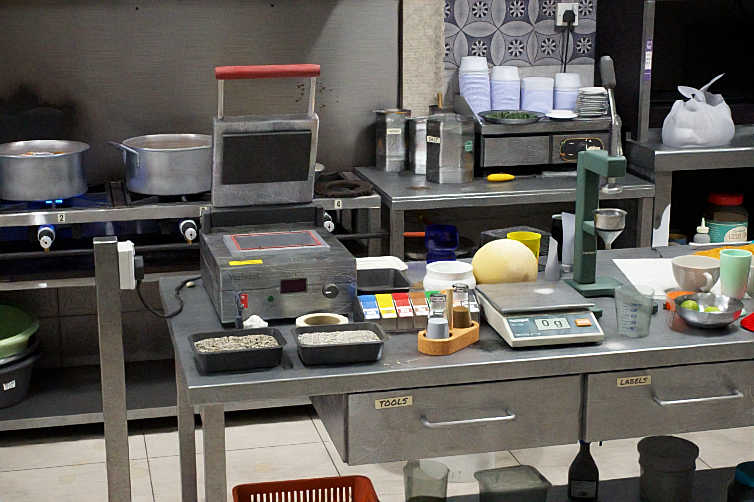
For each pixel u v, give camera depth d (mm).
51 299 4710
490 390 2493
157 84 4605
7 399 4320
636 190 4453
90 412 4294
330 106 4776
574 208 5120
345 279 2727
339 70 4751
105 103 4577
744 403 2640
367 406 2440
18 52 4465
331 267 2712
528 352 2535
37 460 4172
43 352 4752
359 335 2530
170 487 3966
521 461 4158
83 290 4730
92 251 4101
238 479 4024
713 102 4690
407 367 2449
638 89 4605
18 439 4345
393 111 4781
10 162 4185
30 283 4132
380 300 2675
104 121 4592
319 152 4810
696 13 5019
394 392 2446
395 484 3986
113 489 2754
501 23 4818
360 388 2425
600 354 2530
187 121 4664
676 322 2730
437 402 2473
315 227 3014
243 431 4413
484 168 4601
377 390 2436
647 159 4514
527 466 4119
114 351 2679
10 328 4542
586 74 4992
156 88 4608
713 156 4508
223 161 2865
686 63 4996
